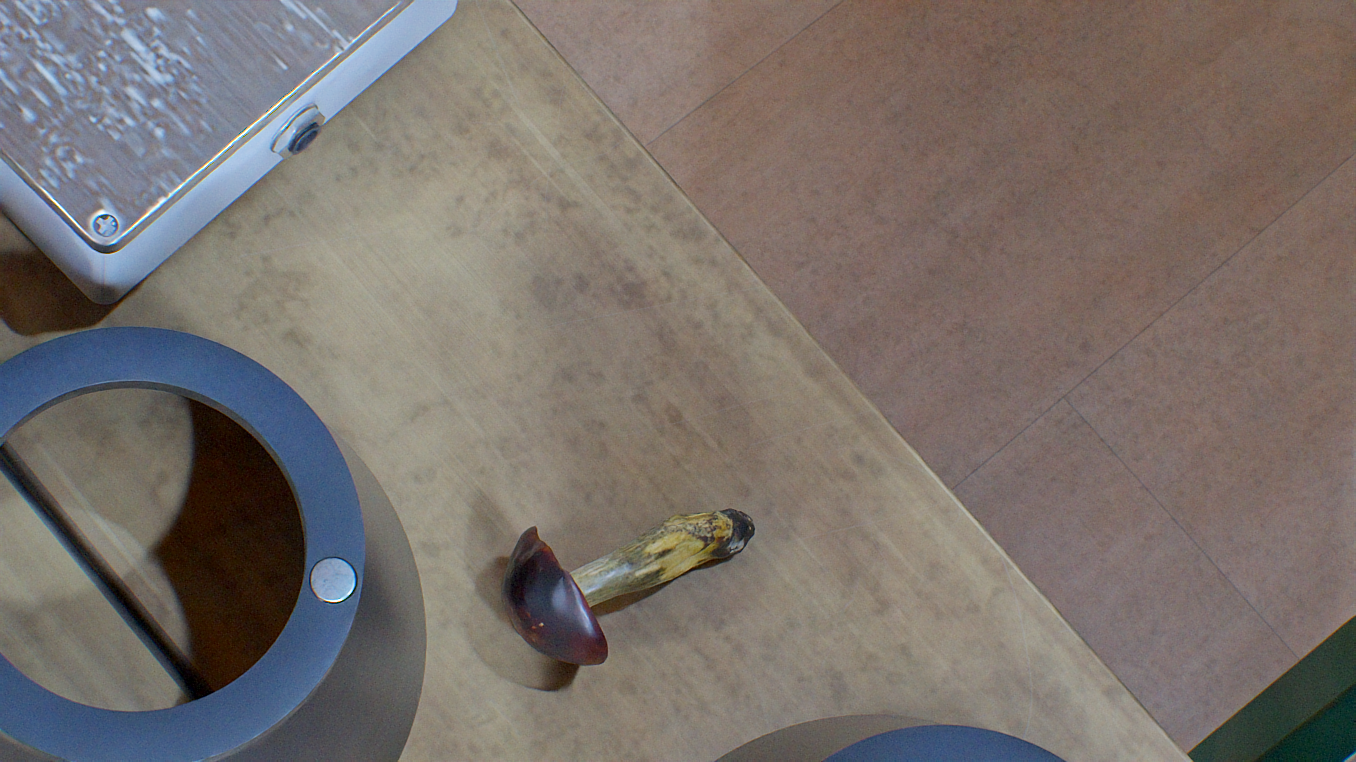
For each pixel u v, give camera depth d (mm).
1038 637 819
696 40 1788
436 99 841
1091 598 1716
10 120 766
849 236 1763
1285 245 1808
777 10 1803
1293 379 1781
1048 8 1834
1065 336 1765
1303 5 1864
